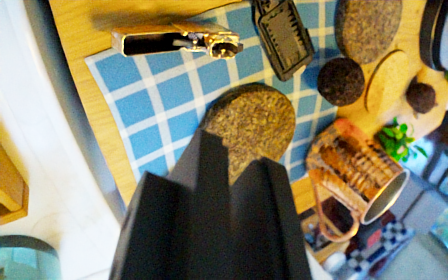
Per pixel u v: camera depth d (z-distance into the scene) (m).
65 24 0.157
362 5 0.239
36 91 0.188
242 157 0.278
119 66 0.188
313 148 0.332
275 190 0.055
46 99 0.195
